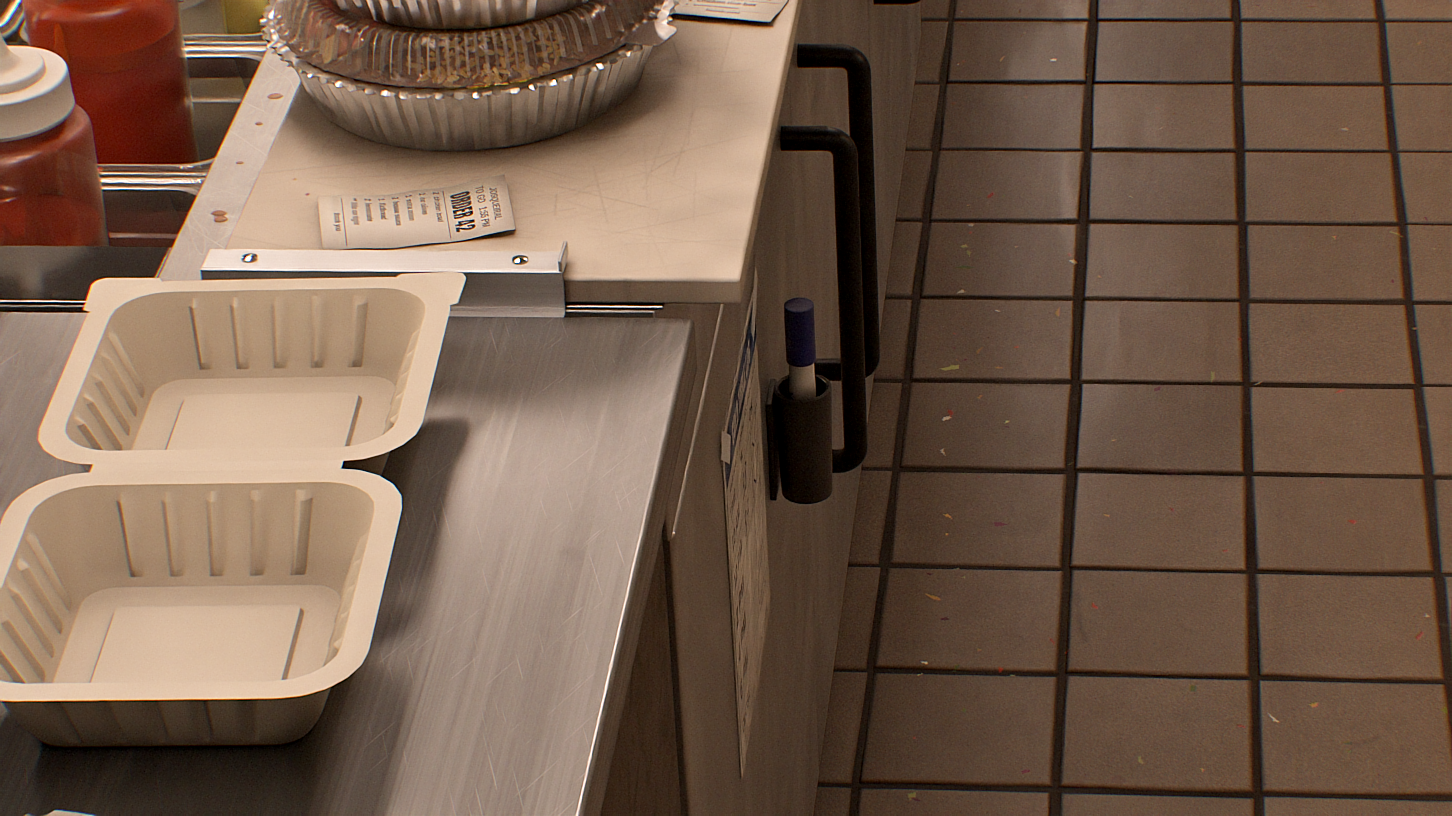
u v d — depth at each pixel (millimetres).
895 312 3634
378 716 1512
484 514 1639
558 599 1579
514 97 1882
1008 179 3860
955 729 3041
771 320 2331
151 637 1562
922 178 3871
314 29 1913
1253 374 3503
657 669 1830
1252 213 3773
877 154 3190
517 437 1694
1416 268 3659
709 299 1788
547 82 1875
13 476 1686
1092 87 4035
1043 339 3576
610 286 1790
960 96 4032
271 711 1475
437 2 1864
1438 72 4028
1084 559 3247
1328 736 3009
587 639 1552
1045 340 3574
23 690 1463
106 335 1713
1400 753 2984
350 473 1590
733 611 2128
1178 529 3281
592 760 1481
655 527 1650
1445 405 3436
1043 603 3191
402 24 1885
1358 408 3442
